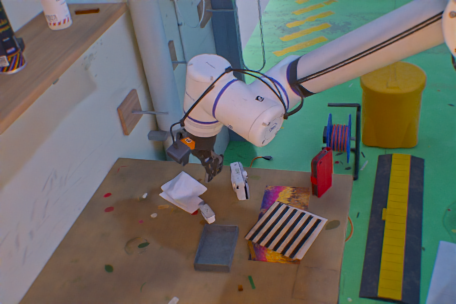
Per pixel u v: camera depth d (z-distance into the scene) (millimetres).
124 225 1628
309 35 4342
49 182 1540
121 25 1889
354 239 2521
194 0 2562
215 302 1356
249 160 3109
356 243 2499
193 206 1644
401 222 2529
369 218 2618
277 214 1574
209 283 1408
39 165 1491
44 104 1495
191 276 1434
